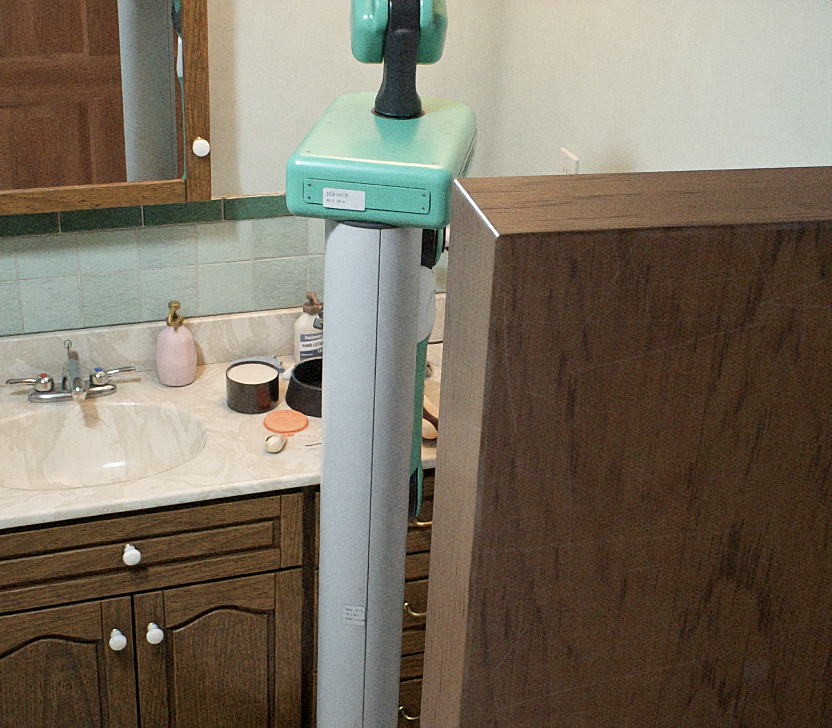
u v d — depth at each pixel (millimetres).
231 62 2574
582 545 306
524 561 304
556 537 303
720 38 1991
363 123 1776
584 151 2439
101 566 2399
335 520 1873
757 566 321
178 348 2681
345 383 1772
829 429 308
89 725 2541
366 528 1864
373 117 1801
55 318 2672
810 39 1793
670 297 282
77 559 2376
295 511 2482
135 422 2664
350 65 2655
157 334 2743
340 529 1874
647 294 281
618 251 275
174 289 2728
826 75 1770
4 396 2650
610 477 300
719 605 324
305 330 2799
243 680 2616
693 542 313
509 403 285
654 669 328
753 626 330
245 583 2515
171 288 2725
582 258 274
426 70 2712
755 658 335
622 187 296
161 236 2671
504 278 271
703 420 299
